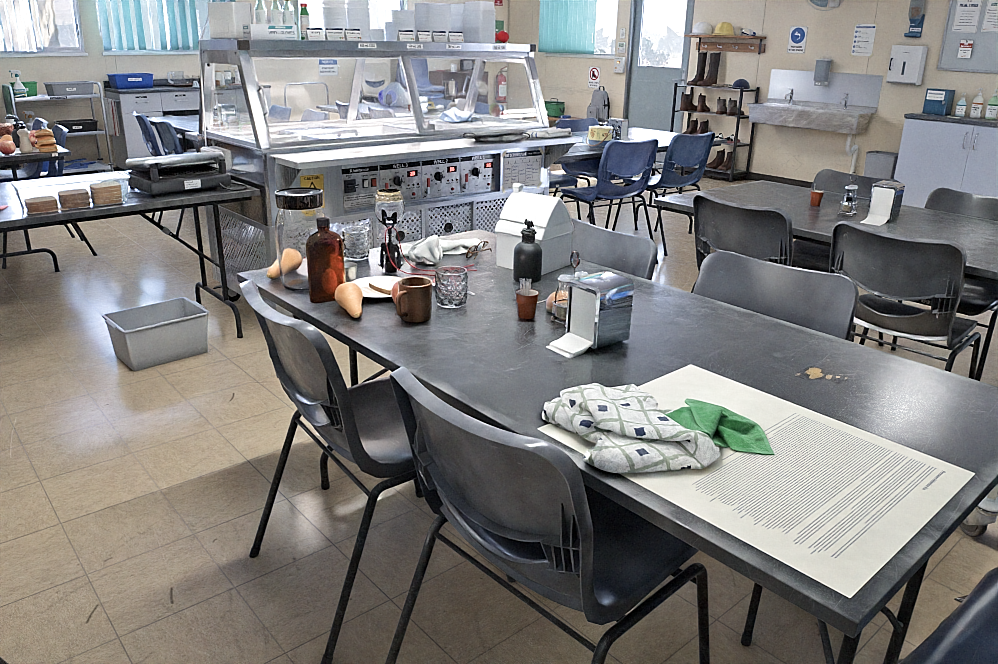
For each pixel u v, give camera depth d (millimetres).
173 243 5275
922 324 2515
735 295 2119
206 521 2248
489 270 2199
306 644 1797
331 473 2520
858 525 1052
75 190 2924
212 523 2240
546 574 1262
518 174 4293
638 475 1169
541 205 2150
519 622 1887
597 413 1251
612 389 1440
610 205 4836
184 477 2471
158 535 2176
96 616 1857
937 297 2419
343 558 2106
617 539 1485
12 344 3494
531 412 1362
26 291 4230
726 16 8139
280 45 3331
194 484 2434
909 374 1555
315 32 3473
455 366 1547
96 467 2510
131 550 2107
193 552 2109
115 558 2071
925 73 6761
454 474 1325
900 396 1454
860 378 1531
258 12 3491
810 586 930
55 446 2630
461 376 1501
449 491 1356
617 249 2344
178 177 3180
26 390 3042
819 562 974
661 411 1333
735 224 2892
